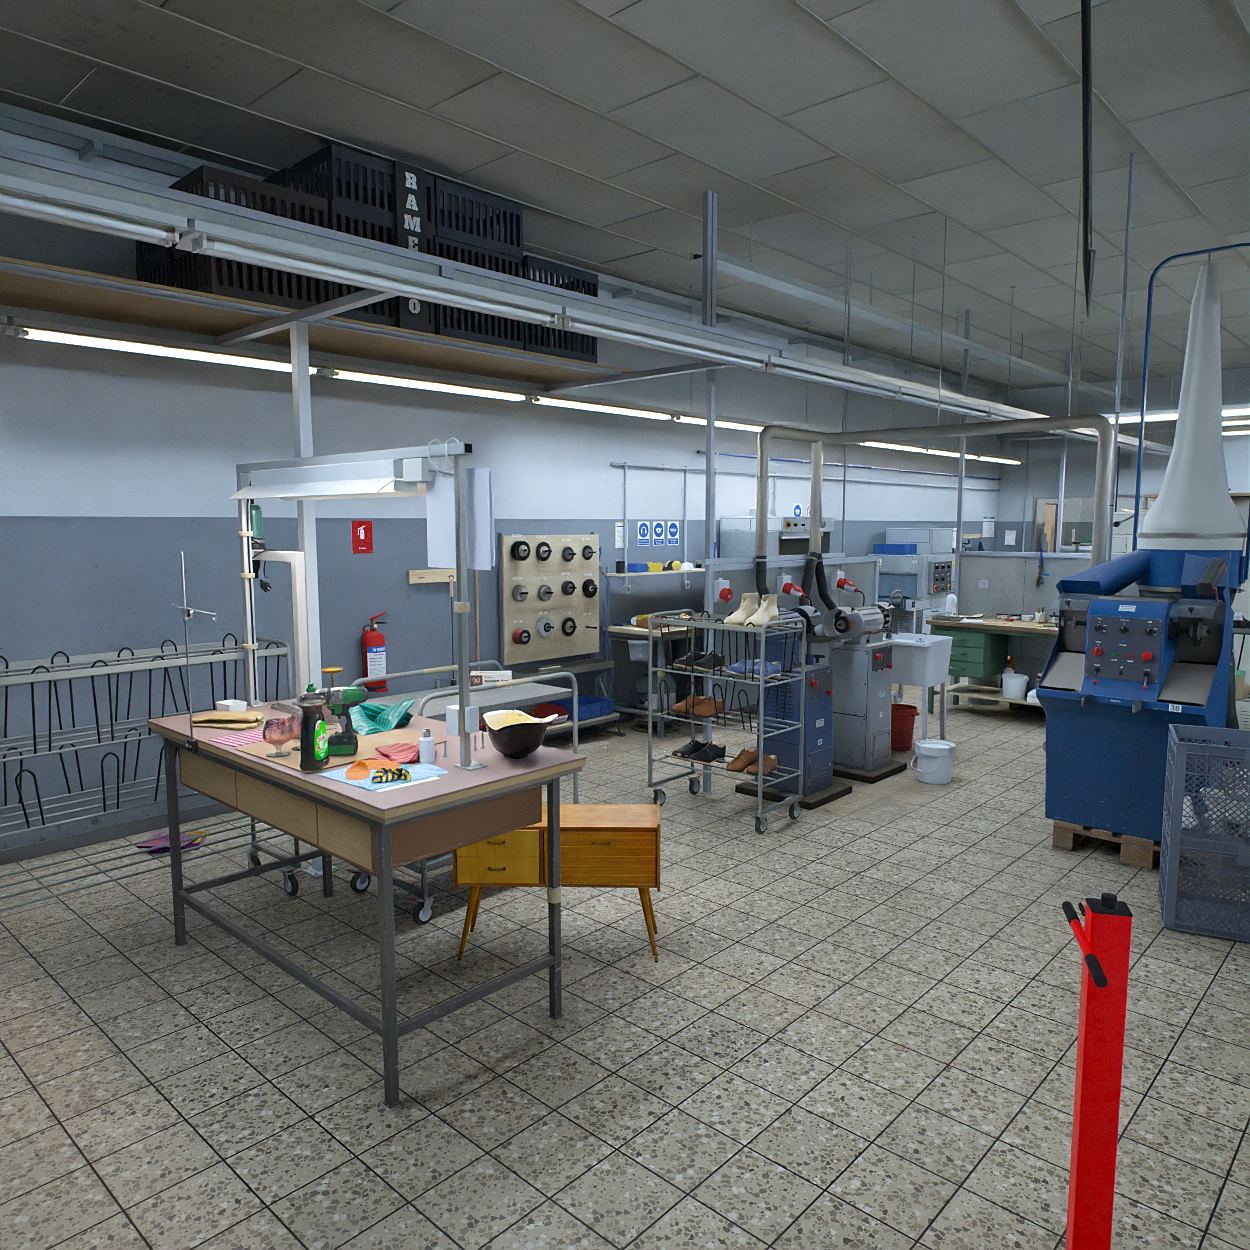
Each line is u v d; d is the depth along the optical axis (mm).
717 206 5666
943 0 3436
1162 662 4316
